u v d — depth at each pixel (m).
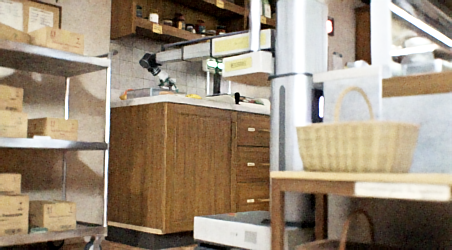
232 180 3.111
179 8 3.598
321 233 1.754
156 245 2.738
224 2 3.623
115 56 3.163
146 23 3.059
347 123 1.428
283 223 1.565
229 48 2.389
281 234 1.555
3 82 2.617
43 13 2.784
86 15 3.017
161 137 2.728
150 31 3.203
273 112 2.072
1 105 2.224
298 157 1.980
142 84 3.324
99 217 3.046
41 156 2.769
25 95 2.708
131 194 2.894
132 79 3.262
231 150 3.113
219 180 3.021
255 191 3.288
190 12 3.683
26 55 2.236
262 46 2.275
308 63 2.052
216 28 3.897
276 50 2.116
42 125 2.411
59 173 2.850
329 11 5.294
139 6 3.077
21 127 2.255
